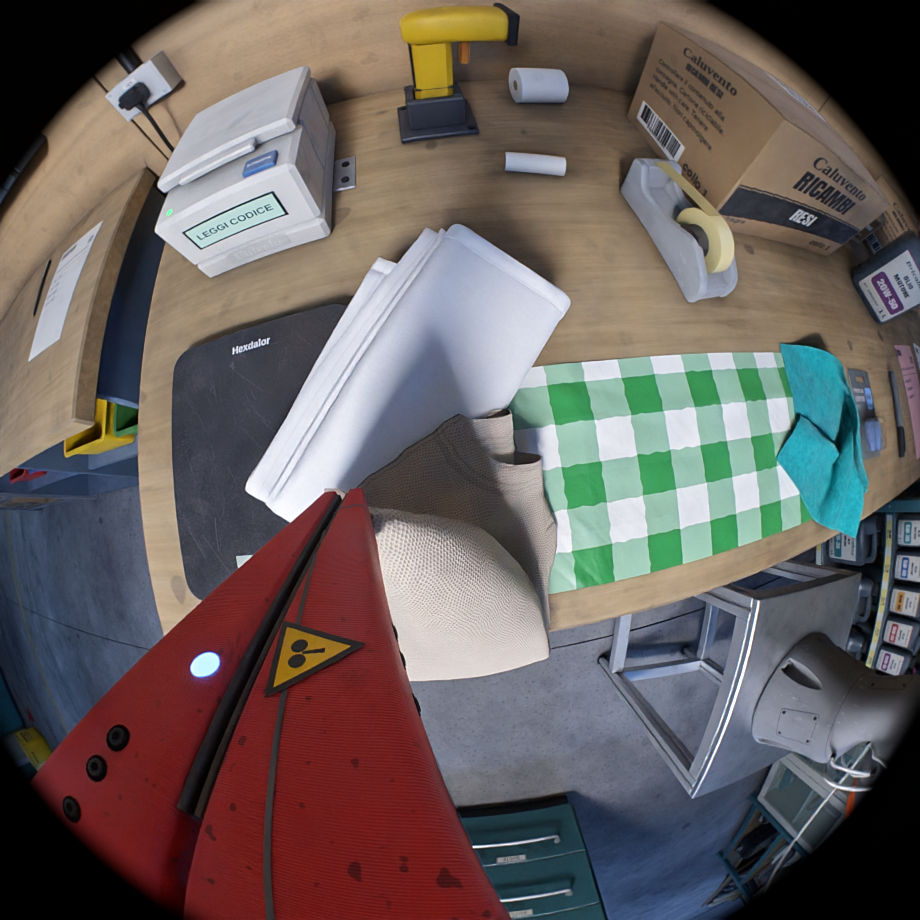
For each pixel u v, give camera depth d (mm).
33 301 293
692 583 264
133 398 379
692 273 253
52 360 269
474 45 254
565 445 276
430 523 125
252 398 276
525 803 1023
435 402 228
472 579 151
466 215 297
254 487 228
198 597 267
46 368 270
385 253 298
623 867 934
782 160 142
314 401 231
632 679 921
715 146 197
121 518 1195
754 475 265
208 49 137
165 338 307
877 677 181
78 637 1179
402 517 113
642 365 278
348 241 301
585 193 294
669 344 279
